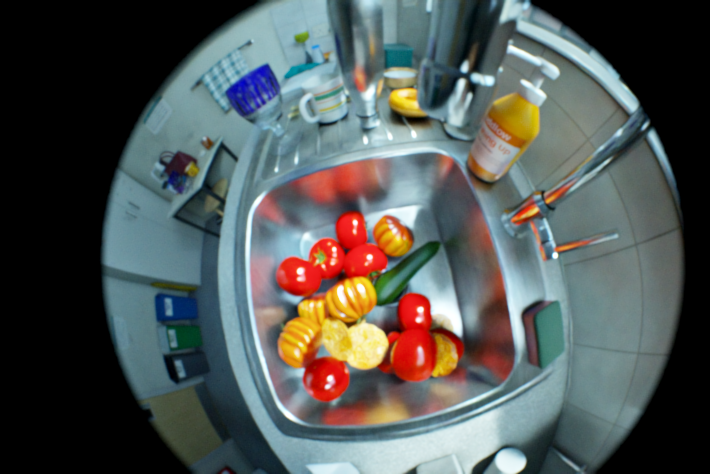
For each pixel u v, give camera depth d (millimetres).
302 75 358
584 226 145
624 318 72
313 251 317
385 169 272
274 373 191
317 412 193
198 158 527
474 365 257
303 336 213
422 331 244
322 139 258
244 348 179
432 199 367
